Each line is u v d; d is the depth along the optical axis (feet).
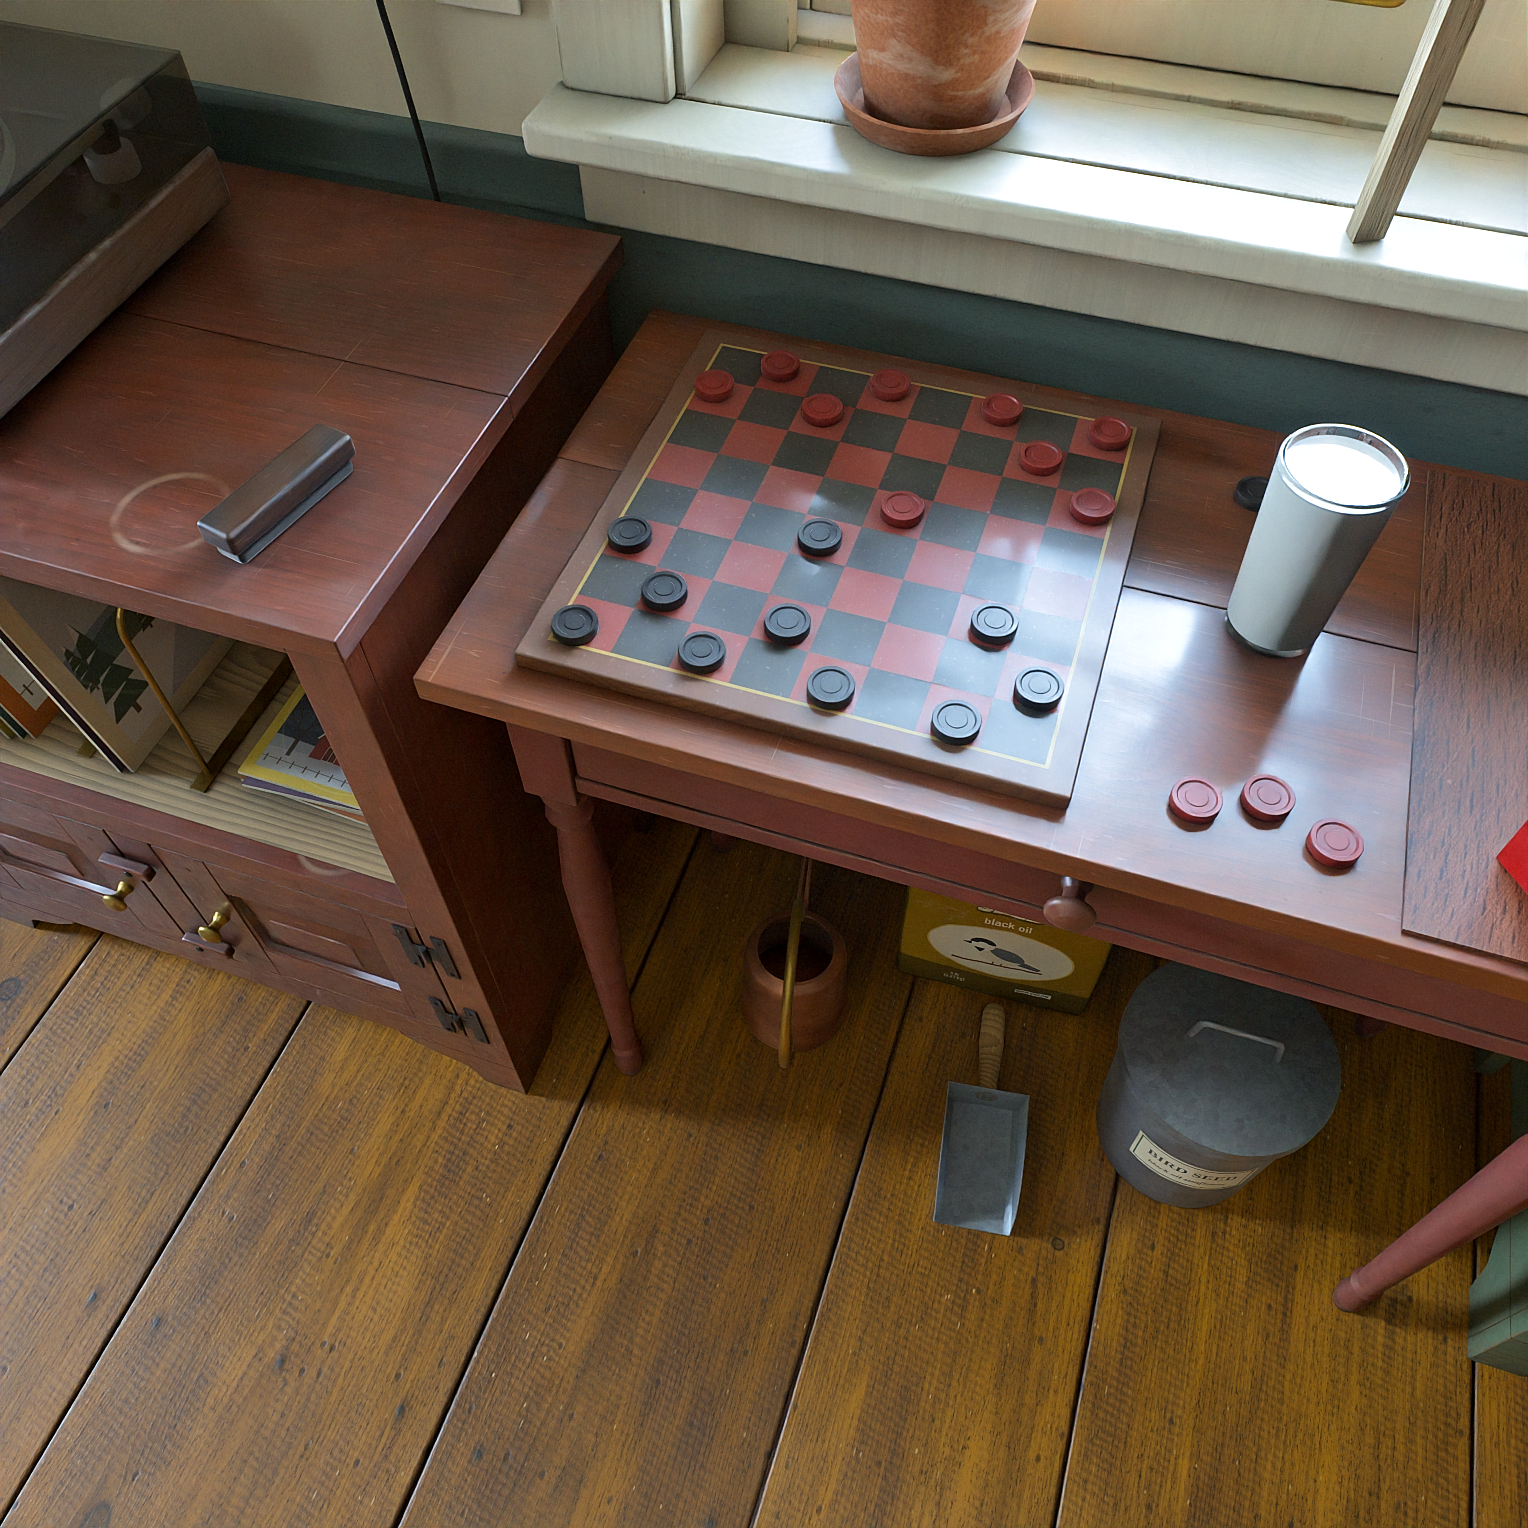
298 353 3.053
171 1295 4.242
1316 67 3.034
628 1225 4.356
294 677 4.144
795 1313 4.186
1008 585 2.785
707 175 2.967
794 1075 4.663
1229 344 3.118
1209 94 3.055
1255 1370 4.067
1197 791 2.487
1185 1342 4.119
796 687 2.624
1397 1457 3.919
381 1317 4.192
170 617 2.785
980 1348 4.115
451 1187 4.439
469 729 3.367
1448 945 2.313
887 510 2.890
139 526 2.711
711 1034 4.761
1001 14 2.668
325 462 2.693
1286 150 2.903
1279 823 2.471
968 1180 4.428
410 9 3.146
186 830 3.797
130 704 3.877
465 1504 3.877
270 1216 4.389
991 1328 4.150
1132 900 2.702
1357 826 2.465
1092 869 2.440
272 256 3.291
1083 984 4.582
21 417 2.926
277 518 2.639
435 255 3.285
